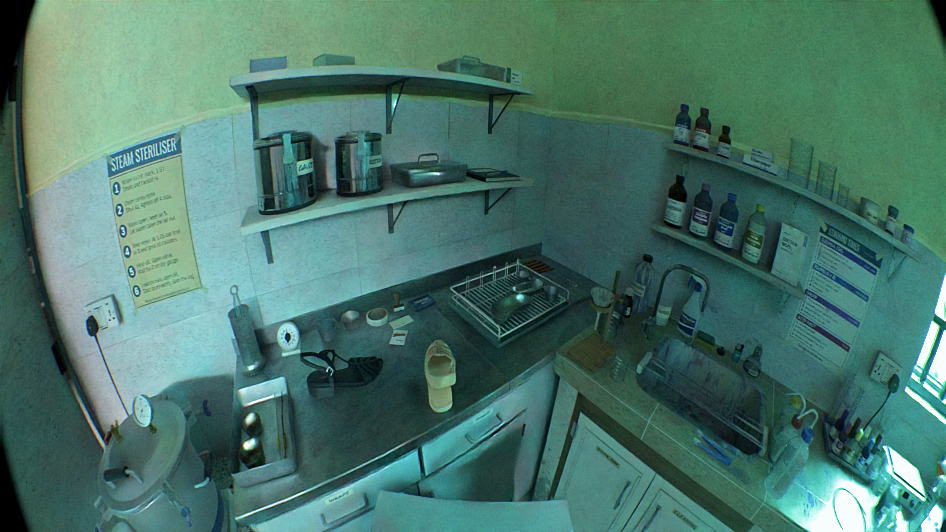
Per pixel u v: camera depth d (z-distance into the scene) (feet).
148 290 1.715
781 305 2.346
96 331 1.162
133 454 0.996
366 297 3.553
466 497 3.011
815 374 1.960
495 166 4.351
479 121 3.927
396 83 2.788
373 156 2.582
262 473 1.527
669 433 2.100
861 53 0.854
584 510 3.303
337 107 2.703
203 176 1.952
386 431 2.184
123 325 1.513
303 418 2.132
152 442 1.181
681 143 2.905
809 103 1.648
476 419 2.635
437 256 4.157
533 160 4.832
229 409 2.633
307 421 2.116
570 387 3.226
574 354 2.962
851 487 0.936
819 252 1.859
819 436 1.573
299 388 2.401
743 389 2.534
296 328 2.785
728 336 3.013
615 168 4.058
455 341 3.258
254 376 2.391
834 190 1.588
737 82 2.348
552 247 5.385
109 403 1.368
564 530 1.684
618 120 3.819
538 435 3.845
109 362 1.378
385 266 3.670
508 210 4.793
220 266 2.294
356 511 1.845
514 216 4.923
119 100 1.053
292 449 1.721
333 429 2.108
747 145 2.455
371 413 2.315
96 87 0.783
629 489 2.683
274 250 2.684
